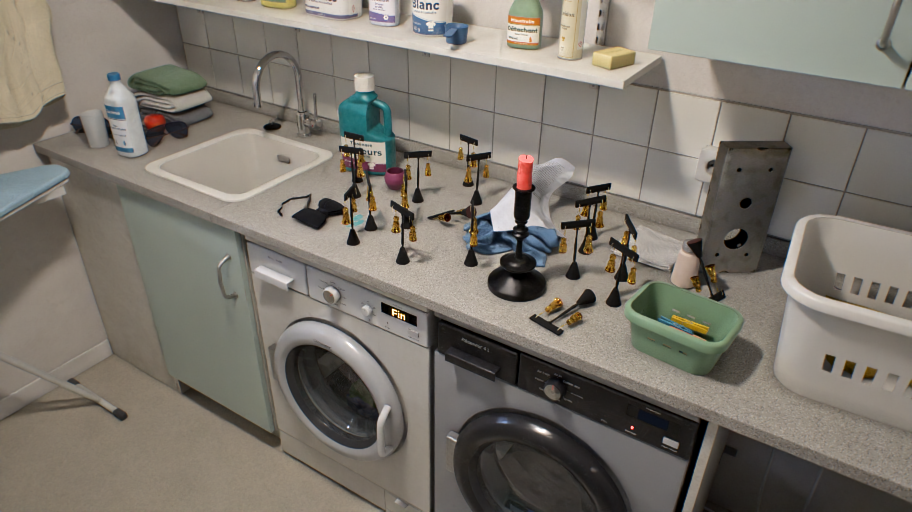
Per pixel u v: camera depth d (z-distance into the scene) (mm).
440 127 2012
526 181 1342
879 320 1040
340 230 1693
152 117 2210
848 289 1357
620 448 1375
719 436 1374
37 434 2274
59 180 1992
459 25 1634
